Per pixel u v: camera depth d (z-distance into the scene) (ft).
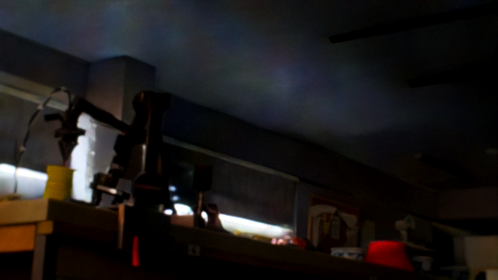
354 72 19.888
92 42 18.572
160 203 9.191
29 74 18.522
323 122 24.339
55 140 19.016
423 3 15.835
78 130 10.434
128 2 16.319
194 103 22.778
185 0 16.121
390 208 31.360
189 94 22.133
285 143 25.960
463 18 16.465
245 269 9.029
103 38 18.302
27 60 18.517
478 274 14.251
